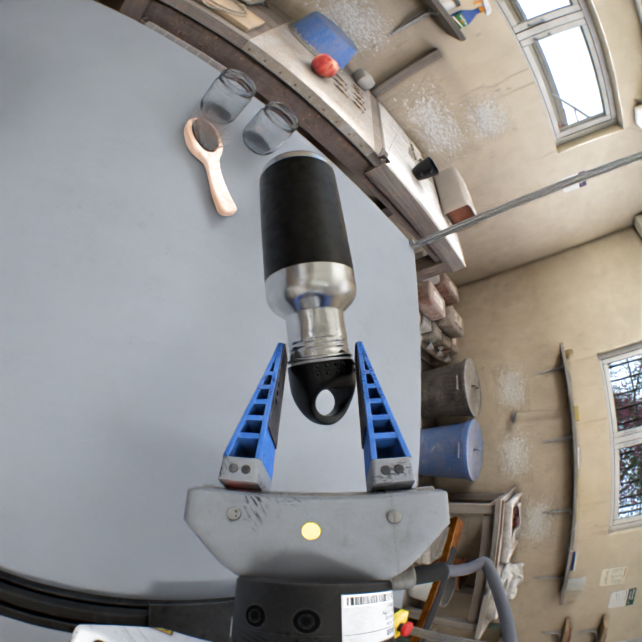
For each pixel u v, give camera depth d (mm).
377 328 674
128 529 214
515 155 1351
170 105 390
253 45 538
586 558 918
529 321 2053
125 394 268
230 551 80
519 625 931
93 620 109
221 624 196
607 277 1584
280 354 184
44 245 223
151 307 317
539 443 1627
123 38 311
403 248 931
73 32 219
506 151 1347
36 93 194
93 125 277
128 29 319
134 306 301
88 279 262
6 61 128
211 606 202
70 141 250
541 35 676
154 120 361
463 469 1607
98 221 280
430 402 2018
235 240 440
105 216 288
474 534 1642
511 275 2318
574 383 1590
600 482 1138
